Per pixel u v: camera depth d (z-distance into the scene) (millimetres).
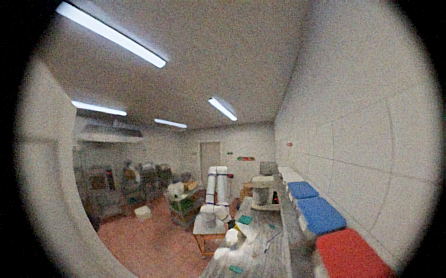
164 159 3083
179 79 749
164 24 162
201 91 1051
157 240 733
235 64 630
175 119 2136
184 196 1461
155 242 668
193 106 1491
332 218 115
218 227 840
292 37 267
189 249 781
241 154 2920
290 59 472
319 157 409
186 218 1403
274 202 1074
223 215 678
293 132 957
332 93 234
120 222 604
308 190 352
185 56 478
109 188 755
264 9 133
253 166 2768
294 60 468
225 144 3126
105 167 816
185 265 441
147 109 1266
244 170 2860
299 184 452
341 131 216
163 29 192
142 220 1039
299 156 761
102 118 865
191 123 2689
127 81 468
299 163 750
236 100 1354
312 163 495
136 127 2022
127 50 187
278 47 389
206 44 403
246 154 2864
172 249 671
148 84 667
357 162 121
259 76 776
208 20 217
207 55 510
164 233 974
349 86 120
